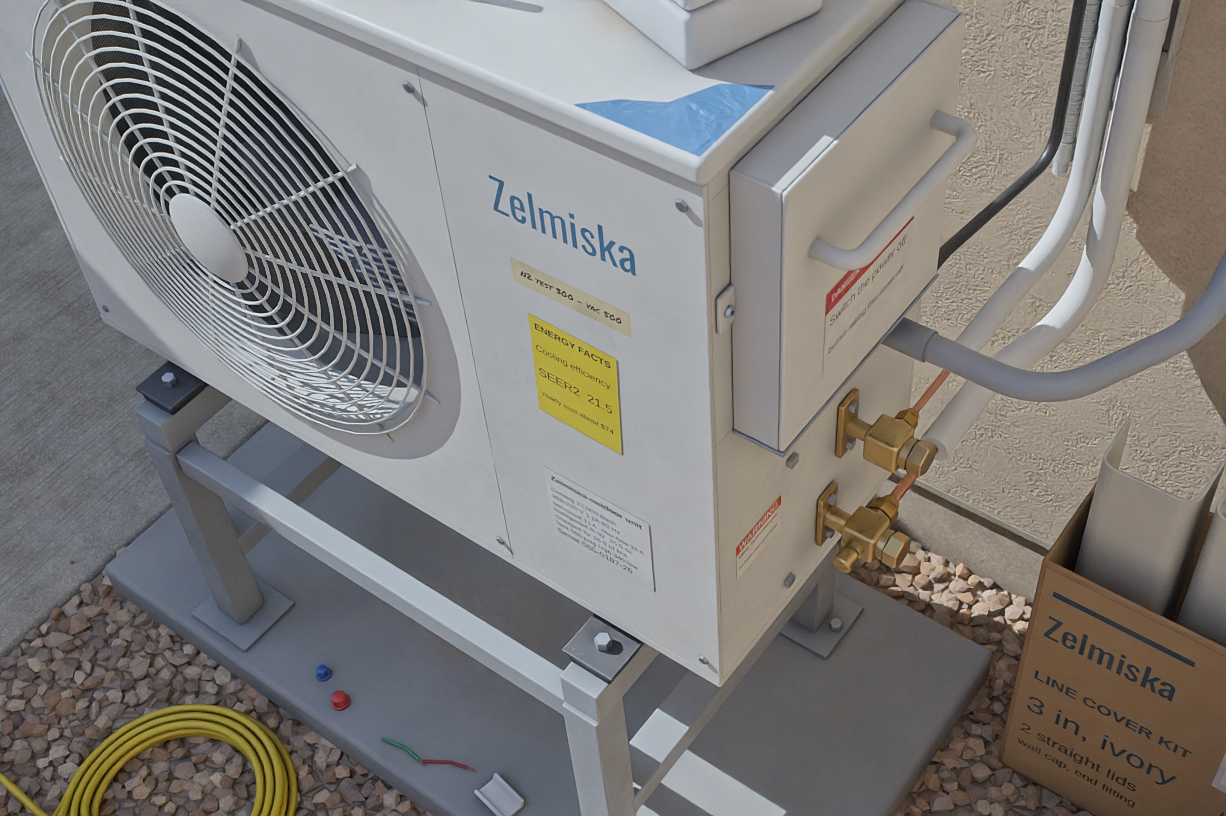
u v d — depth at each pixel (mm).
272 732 1743
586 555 1248
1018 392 1086
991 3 1299
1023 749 1616
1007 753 1640
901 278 1070
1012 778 1651
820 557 1320
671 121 874
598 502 1177
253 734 1724
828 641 1716
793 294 929
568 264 998
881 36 955
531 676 1363
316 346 1528
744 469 1094
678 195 884
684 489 1088
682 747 1519
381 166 1063
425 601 1424
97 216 1410
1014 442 1633
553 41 934
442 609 1417
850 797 1595
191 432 1572
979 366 1096
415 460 1334
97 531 1964
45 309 2247
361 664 1744
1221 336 1373
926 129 992
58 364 2169
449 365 1185
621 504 1158
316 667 1746
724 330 959
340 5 976
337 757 1727
